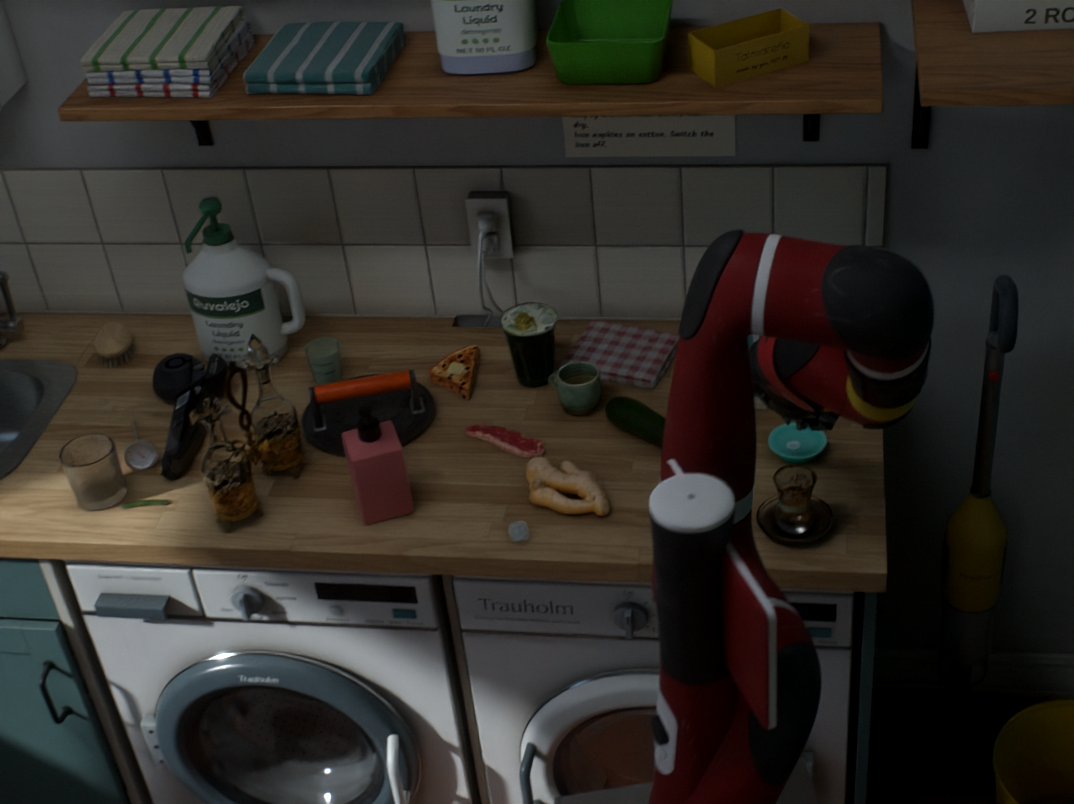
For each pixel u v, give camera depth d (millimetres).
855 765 2455
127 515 2363
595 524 2256
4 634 2491
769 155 2470
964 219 2489
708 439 1627
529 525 2266
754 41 2158
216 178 2639
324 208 2644
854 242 2533
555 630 2330
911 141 2416
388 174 2584
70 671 2523
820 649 2278
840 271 1492
